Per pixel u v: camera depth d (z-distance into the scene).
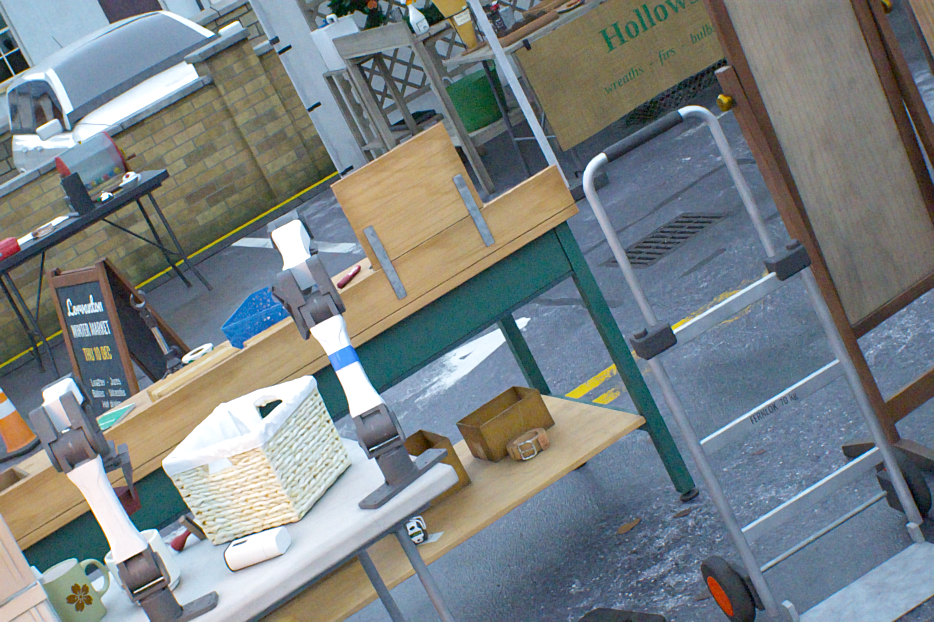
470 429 5.172
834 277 4.531
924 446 4.471
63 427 3.591
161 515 4.461
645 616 4.418
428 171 4.634
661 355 3.964
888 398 4.549
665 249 7.337
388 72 10.856
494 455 5.134
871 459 4.130
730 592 4.109
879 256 4.579
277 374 4.515
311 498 3.846
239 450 3.771
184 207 12.462
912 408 4.565
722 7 4.288
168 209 12.422
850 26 4.451
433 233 4.647
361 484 3.846
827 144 4.469
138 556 3.582
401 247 4.617
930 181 4.605
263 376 4.502
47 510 4.323
